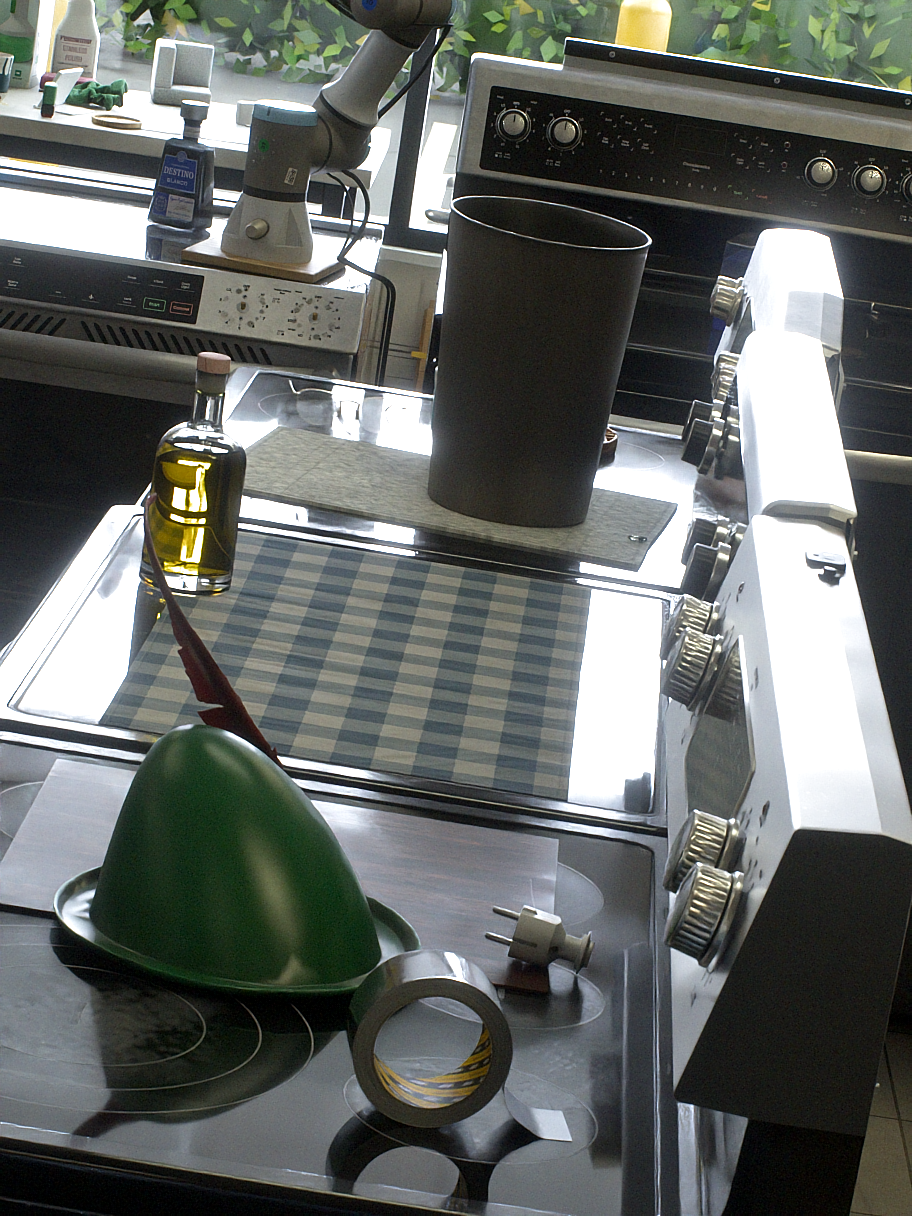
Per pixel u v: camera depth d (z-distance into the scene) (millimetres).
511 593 3370
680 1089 1970
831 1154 1978
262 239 4856
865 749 2084
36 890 2396
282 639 3095
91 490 5318
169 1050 2171
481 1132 2123
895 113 5315
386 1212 1999
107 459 5305
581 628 3285
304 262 4893
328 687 2975
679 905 2001
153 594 3176
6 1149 2000
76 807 2574
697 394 4761
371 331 7567
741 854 2075
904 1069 4898
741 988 1954
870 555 4830
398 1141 2091
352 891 2340
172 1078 2130
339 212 6862
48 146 6853
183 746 2327
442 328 3645
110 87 7105
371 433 3964
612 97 5243
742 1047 1962
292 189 4863
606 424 3648
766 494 2712
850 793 1998
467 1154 2088
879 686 2240
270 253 4859
